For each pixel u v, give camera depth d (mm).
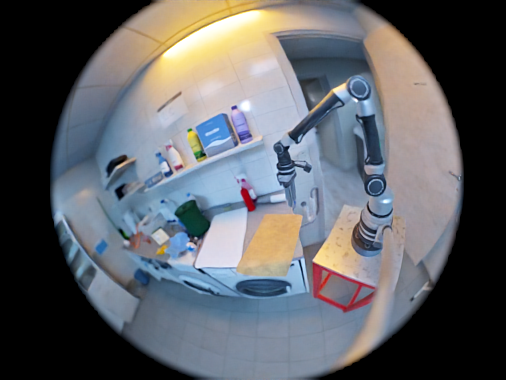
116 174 843
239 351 368
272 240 618
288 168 418
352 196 1716
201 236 824
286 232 633
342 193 1889
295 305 764
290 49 1199
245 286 640
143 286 1120
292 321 613
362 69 1374
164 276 1256
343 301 589
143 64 483
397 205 772
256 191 1059
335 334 320
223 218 944
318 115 280
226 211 1030
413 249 418
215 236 780
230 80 690
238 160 909
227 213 988
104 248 718
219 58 603
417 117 296
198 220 823
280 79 674
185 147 918
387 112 627
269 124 824
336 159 2656
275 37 507
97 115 474
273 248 570
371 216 280
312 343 327
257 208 925
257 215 852
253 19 412
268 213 831
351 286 678
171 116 797
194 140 753
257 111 788
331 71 1592
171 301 940
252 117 808
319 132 3140
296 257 480
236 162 958
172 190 1113
